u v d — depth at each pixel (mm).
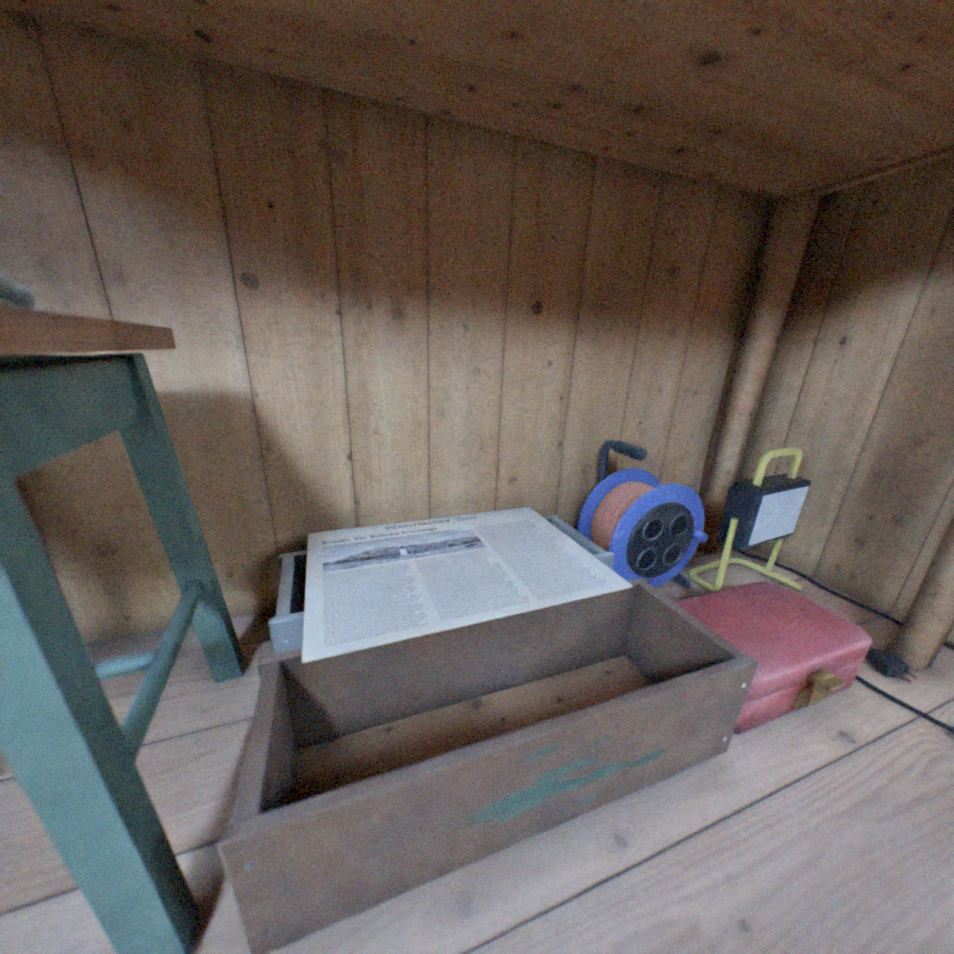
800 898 346
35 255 450
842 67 397
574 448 804
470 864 360
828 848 382
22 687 205
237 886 261
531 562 584
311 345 577
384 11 351
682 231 727
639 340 772
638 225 692
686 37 367
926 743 493
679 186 695
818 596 797
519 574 551
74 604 580
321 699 423
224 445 580
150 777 422
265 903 275
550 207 630
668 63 400
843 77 411
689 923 328
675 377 834
